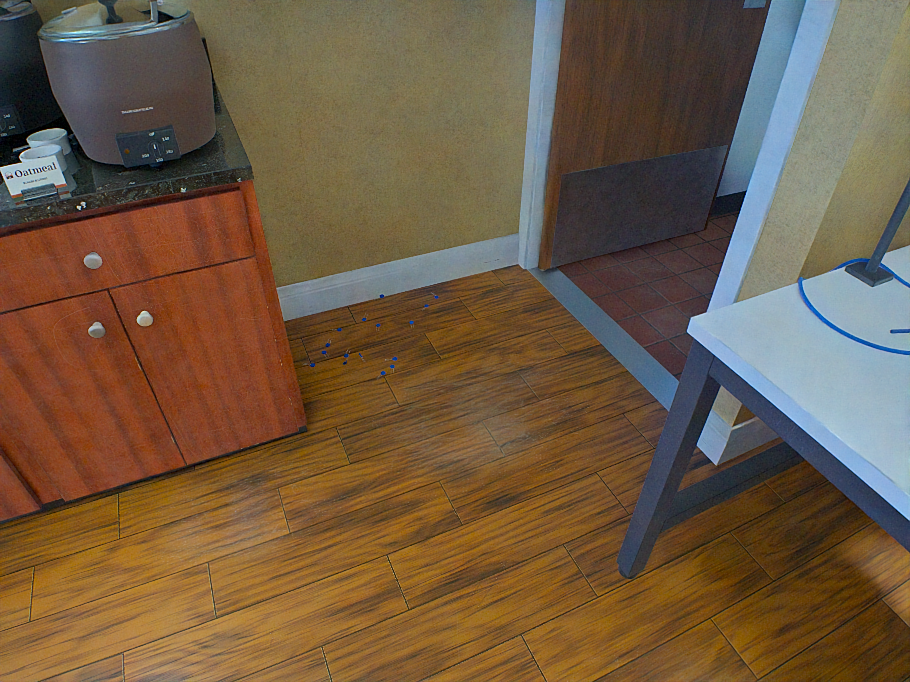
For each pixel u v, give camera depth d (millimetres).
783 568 1369
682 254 2503
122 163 1039
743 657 1208
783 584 1337
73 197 975
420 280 2267
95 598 1295
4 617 1250
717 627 1262
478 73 1882
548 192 2162
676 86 2099
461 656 1216
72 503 1495
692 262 2453
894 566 1366
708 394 965
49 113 1225
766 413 831
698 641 1237
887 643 1221
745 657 1208
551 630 1260
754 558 1392
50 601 1285
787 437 806
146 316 1165
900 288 982
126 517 1467
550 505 1514
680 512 1236
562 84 1909
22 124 1177
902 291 975
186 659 1198
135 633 1237
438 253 2236
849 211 1174
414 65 1780
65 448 1290
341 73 1704
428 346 2010
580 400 1813
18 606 1272
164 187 1031
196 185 1053
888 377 803
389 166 1947
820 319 905
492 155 2088
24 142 1186
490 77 1907
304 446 1661
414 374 1900
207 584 1332
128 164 1015
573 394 1833
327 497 1527
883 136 1073
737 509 1502
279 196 1848
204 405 1386
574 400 1813
